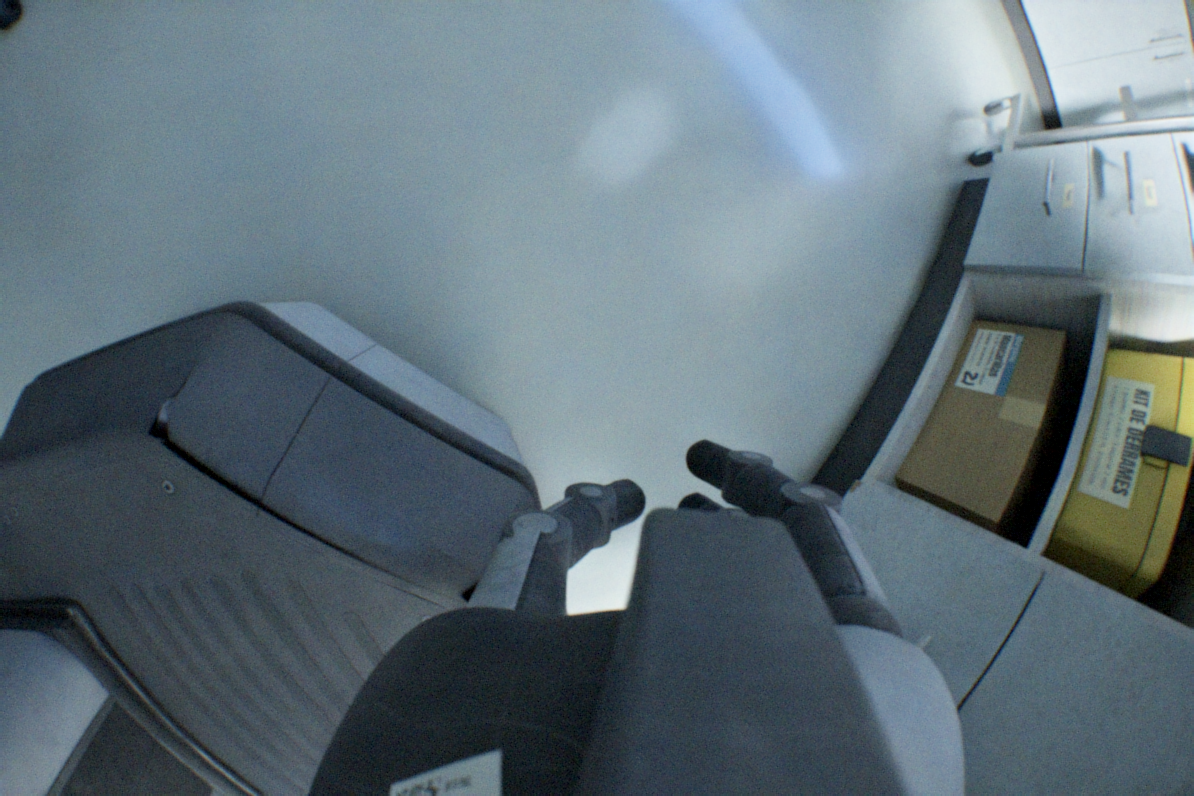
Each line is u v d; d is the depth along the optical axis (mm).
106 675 101
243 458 139
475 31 333
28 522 88
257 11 249
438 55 329
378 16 297
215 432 136
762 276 500
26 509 87
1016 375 411
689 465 141
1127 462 200
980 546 292
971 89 656
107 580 111
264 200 308
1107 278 269
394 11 301
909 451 514
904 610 323
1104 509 208
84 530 104
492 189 378
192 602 129
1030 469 373
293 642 150
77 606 101
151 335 154
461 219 376
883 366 635
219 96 263
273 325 190
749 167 463
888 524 410
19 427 100
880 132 538
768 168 473
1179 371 157
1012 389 408
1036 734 124
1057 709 123
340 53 296
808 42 457
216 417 141
